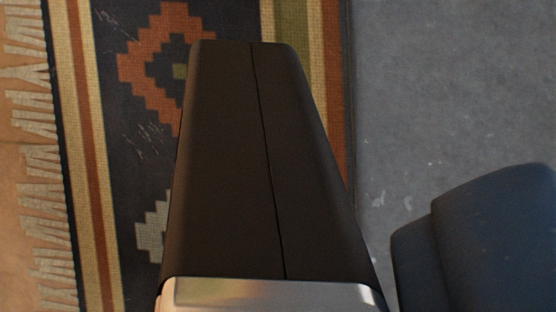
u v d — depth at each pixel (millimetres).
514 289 68
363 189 318
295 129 105
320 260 73
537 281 68
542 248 71
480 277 70
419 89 303
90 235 1339
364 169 316
